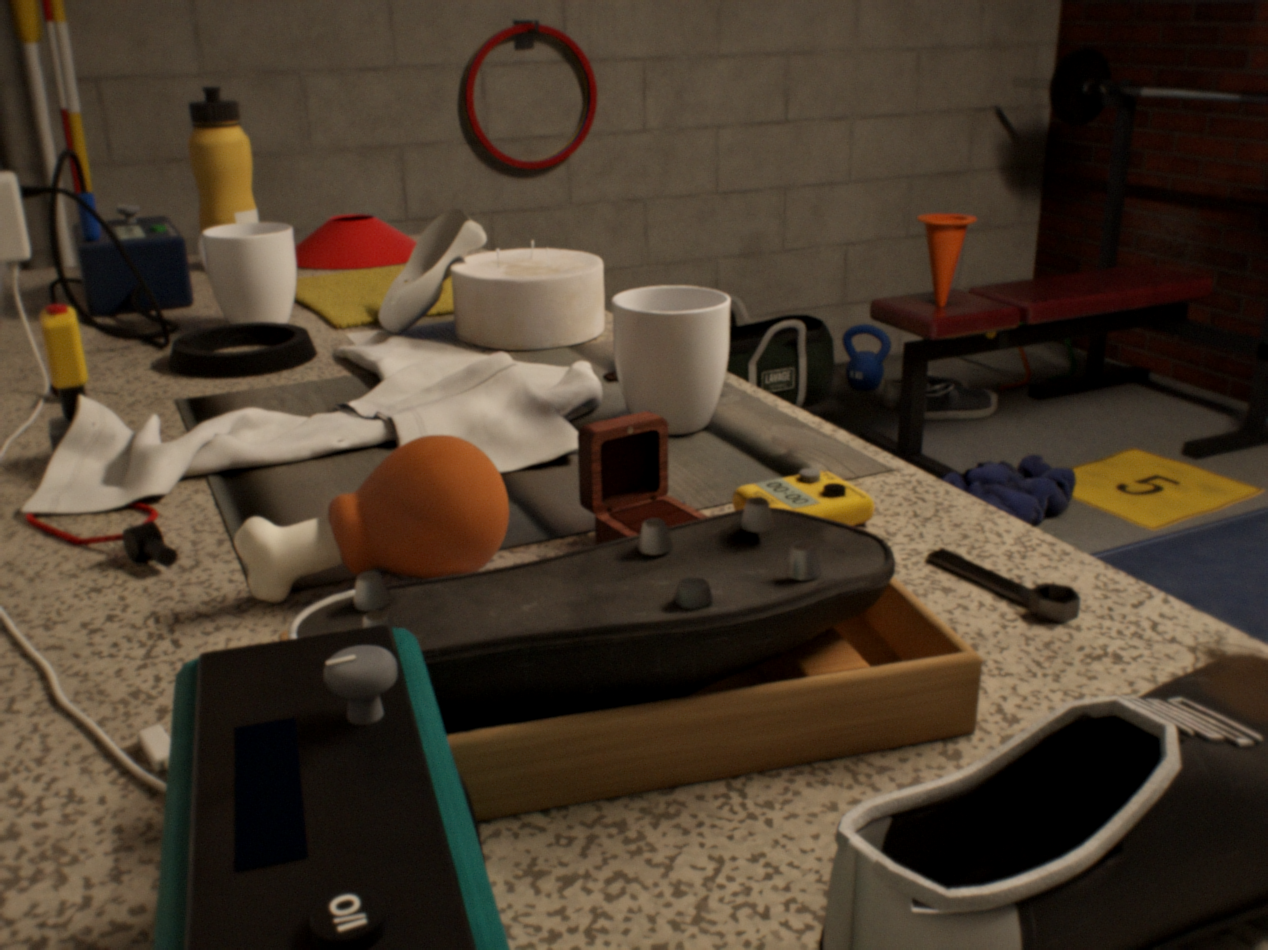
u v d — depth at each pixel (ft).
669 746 1.669
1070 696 1.900
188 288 4.449
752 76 12.664
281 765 1.167
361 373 3.641
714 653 1.658
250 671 1.337
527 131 11.832
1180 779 1.316
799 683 1.699
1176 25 12.668
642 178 12.503
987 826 1.460
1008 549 2.409
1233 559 9.103
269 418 3.106
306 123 10.944
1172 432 11.856
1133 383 13.370
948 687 1.762
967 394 12.277
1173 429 11.938
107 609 2.229
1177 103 12.815
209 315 4.364
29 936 1.443
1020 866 1.448
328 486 2.770
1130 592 2.227
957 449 11.507
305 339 3.778
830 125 13.245
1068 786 1.584
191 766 1.194
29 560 2.434
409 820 1.087
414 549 2.184
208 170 4.942
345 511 2.194
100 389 3.530
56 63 8.779
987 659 2.010
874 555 1.865
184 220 10.768
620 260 12.691
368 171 11.310
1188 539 9.449
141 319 4.324
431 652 1.586
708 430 3.089
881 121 13.504
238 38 10.488
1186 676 1.670
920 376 10.757
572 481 2.775
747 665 1.702
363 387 3.487
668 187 12.659
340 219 5.390
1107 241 12.626
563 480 2.781
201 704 1.275
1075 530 9.722
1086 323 11.406
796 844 1.578
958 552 2.400
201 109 4.883
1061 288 11.156
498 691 1.633
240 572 2.367
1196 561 9.081
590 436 2.384
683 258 12.997
